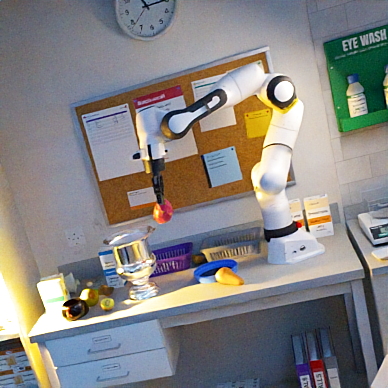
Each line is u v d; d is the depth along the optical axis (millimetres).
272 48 2684
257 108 2770
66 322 2705
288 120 2443
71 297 2987
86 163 2992
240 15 2658
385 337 2436
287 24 2642
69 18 2771
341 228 2809
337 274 2377
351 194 2841
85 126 2918
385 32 2577
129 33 2712
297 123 2456
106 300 2689
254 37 2680
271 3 2623
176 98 2808
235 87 2372
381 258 2344
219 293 2521
